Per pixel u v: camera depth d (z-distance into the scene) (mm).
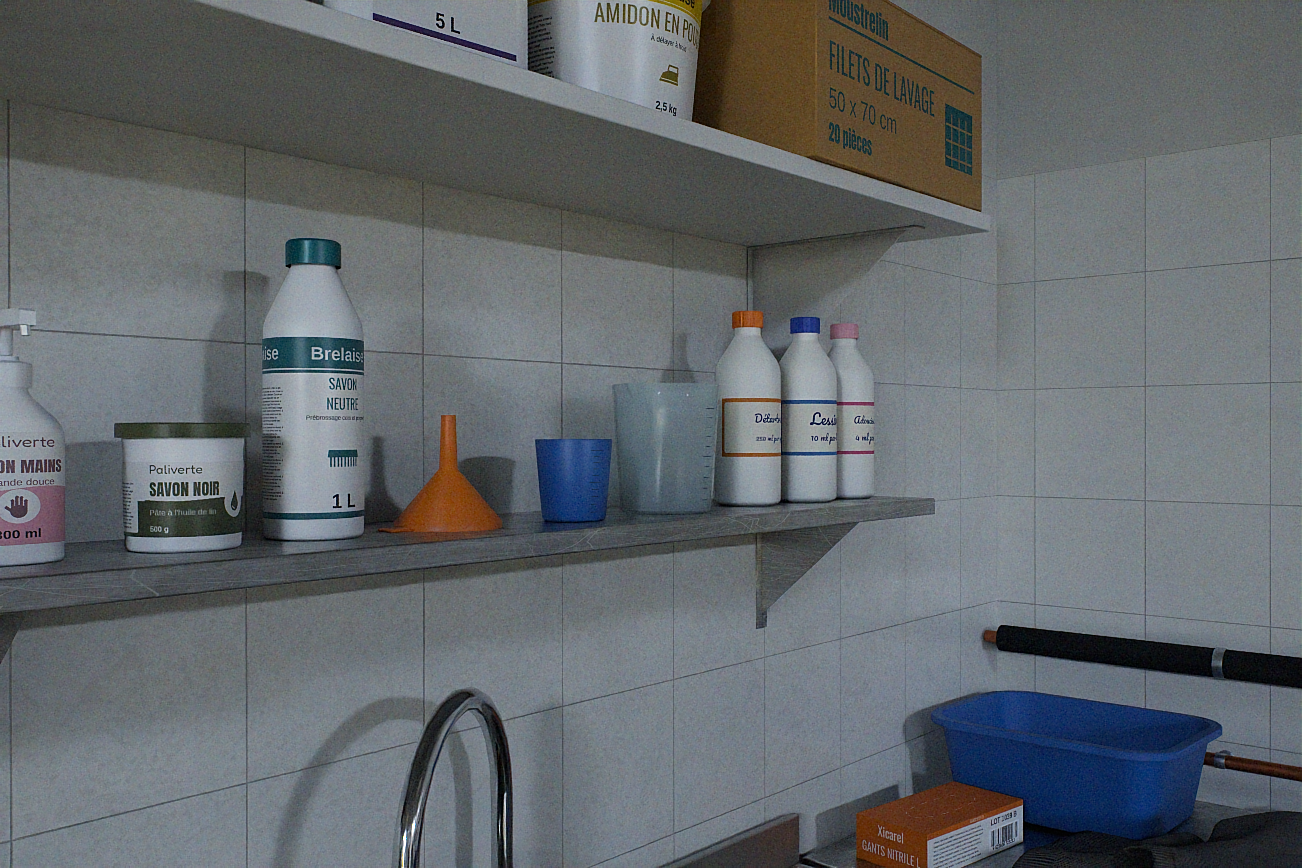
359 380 993
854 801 1861
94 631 971
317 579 878
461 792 1263
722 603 1605
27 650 932
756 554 1660
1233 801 1972
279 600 1099
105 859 978
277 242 1097
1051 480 2174
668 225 1476
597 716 1420
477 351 1278
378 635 1182
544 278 1353
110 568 768
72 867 958
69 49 800
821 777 1789
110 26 755
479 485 1281
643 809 1483
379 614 1183
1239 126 1961
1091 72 2123
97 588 756
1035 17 2190
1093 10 2120
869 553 1894
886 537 1934
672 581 1525
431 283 1231
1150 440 2058
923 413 2027
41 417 797
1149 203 2057
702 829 1573
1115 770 1743
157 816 1011
